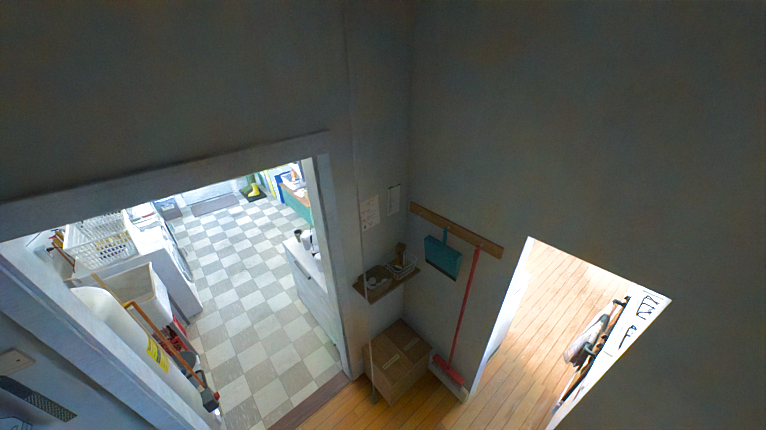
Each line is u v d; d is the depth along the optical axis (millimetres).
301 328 2761
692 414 960
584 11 775
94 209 773
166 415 1237
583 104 856
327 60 1029
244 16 817
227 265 3588
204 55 797
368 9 1046
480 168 1227
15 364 817
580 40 805
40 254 2025
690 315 856
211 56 808
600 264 997
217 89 851
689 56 666
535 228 1136
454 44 1101
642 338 986
